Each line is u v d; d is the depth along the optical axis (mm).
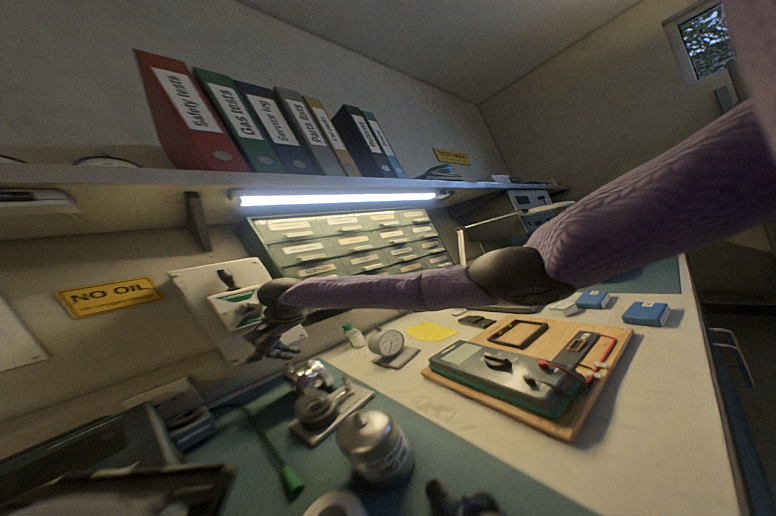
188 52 672
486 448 241
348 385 367
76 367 429
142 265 512
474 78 1467
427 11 974
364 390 372
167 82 360
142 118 574
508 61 1375
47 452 279
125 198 344
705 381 268
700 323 383
